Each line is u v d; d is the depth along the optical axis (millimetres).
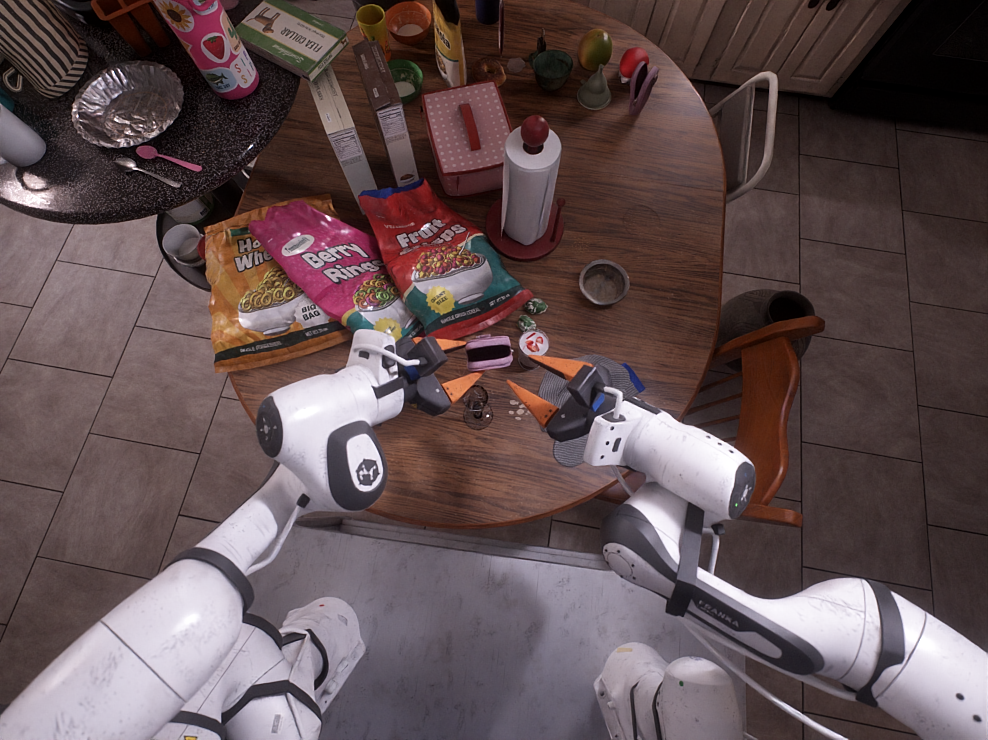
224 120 1007
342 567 1075
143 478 1832
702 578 544
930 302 2043
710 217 1290
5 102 994
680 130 1373
